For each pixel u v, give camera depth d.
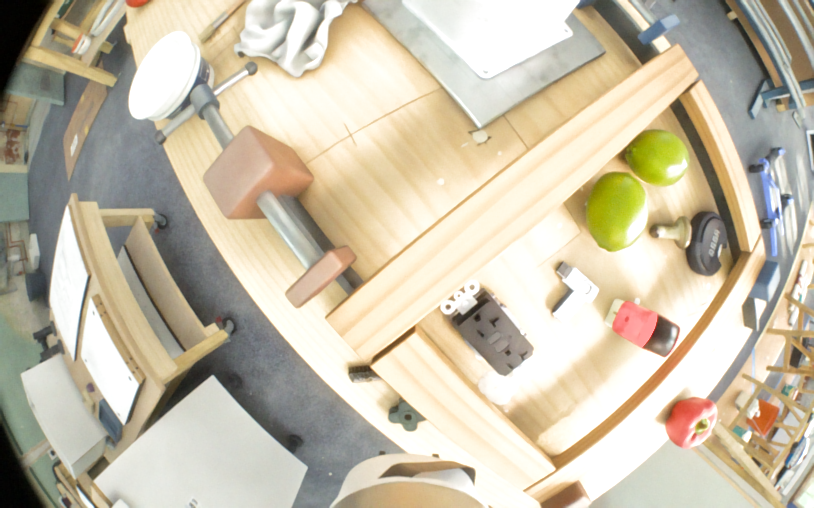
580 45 0.222
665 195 0.259
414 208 0.246
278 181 0.179
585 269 0.263
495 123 0.240
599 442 0.229
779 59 0.515
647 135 0.205
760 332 1.248
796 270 1.240
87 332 0.378
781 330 1.117
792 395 1.279
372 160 0.238
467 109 0.228
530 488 0.233
